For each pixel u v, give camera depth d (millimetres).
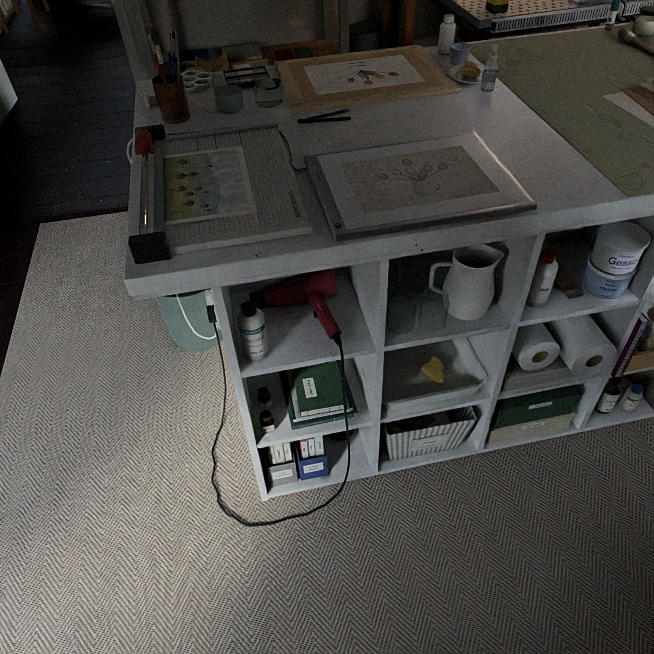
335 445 1830
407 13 3526
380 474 1785
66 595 1558
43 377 2123
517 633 1451
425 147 1338
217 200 1202
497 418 1726
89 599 1548
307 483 1737
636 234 1362
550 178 1258
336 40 4113
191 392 2047
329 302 1478
